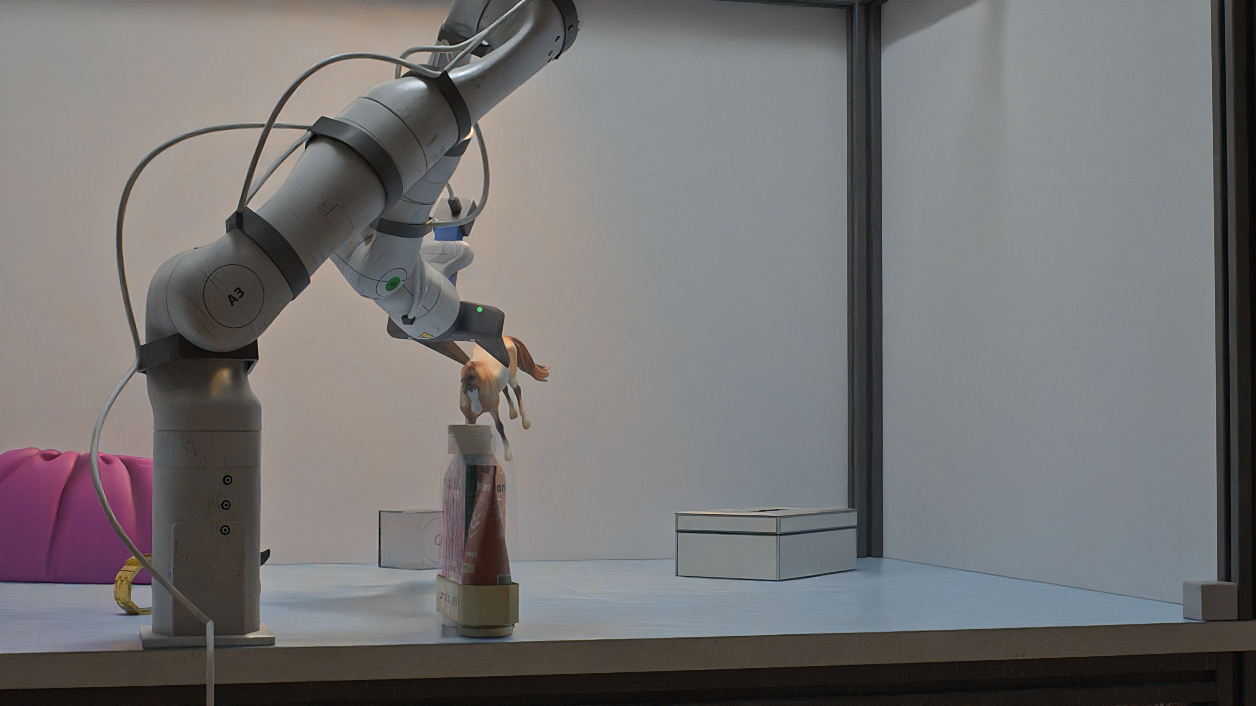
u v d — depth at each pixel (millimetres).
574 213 2709
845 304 2813
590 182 2717
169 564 1597
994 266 2436
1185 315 2000
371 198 1677
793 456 2782
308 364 2602
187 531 1589
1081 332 2215
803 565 2371
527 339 2684
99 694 1554
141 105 2556
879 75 2799
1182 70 2011
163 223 2558
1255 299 1851
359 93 2635
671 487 2731
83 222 2530
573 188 2710
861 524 2763
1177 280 2016
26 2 2522
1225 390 1859
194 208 2569
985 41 2468
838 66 2826
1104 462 2159
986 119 2463
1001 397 2411
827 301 2806
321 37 2624
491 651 1631
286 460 2588
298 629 1728
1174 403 2018
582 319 2706
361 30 2639
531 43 1760
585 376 2704
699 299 2753
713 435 2751
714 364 2755
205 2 2584
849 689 1739
